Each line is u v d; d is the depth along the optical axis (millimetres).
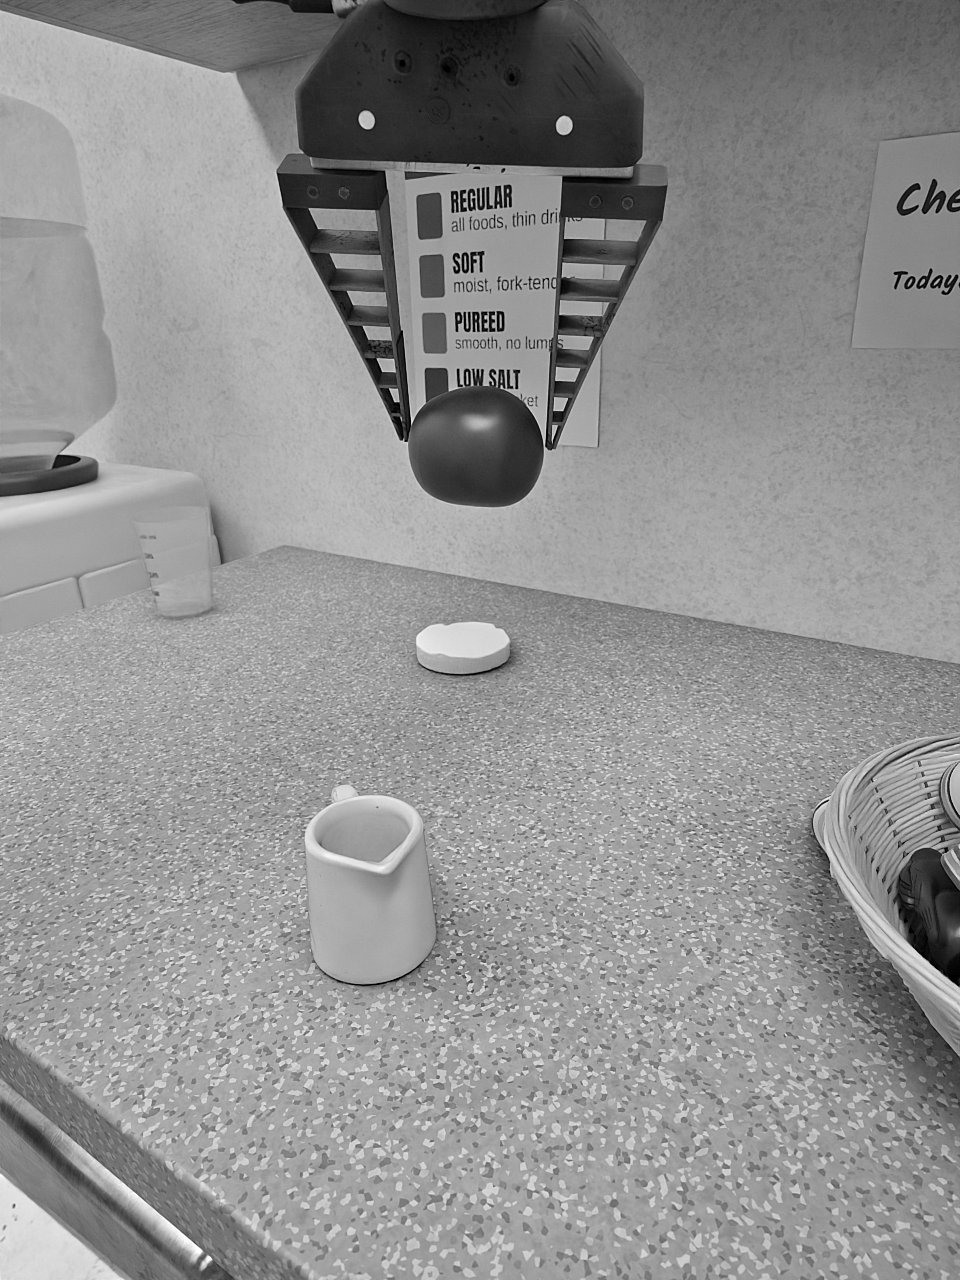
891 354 615
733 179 633
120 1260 346
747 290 654
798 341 646
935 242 575
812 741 539
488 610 789
